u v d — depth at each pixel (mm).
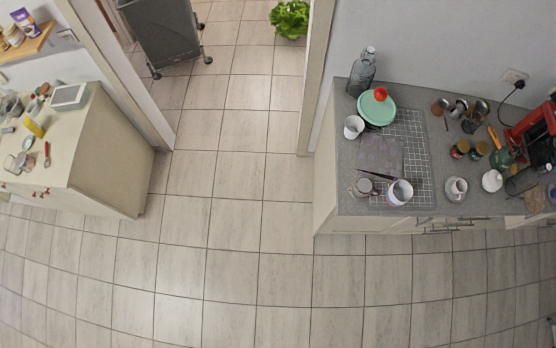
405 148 1116
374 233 1713
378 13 875
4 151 1133
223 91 2273
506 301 1674
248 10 2618
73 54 1052
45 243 1839
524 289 1692
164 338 1651
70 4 771
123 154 1620
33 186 1171
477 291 1723
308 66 1175
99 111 1318
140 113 1569
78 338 1599
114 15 2105
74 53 1047
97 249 1844
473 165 1095
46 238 1854
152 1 1577
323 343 1655
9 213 1913
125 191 1663
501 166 1040
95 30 976
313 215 1873
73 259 1809
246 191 1998
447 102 1124
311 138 1829
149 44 1933
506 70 991
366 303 1740
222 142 2121
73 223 1905
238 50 2424
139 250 1853
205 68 2359
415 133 1140
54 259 1800
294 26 2339
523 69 955
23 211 1924
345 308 1733
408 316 1696
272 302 1752
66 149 1127
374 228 1591
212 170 2050
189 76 2334
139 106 1513
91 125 1259
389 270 1810
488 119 1177
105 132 1399
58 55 1039
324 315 1720
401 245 1865
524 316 1612
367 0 828
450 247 1847
